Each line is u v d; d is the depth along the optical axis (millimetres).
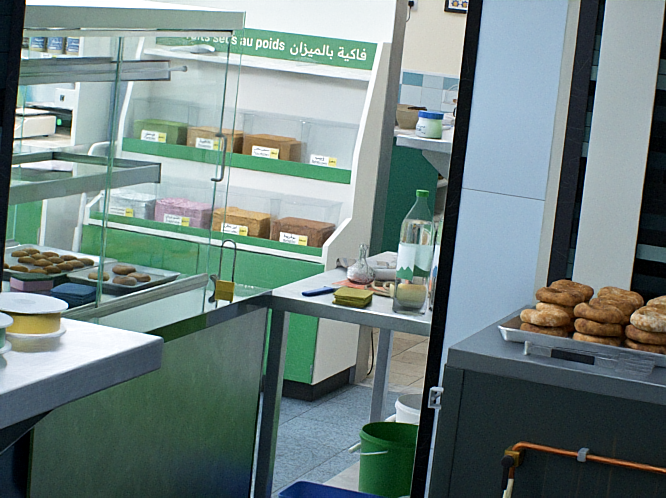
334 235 7171
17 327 1521
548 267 4102
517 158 4101
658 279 4014
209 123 7754
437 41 12081
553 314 3692
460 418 3550
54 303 1559
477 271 4167
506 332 3655
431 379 4236
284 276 7151
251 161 7439
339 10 7494
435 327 4217
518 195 4110
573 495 3481
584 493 3472
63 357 1461
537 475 3504
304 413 7058
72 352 1483
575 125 4041
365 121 7281
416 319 4639
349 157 7536
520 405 3501
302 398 7271
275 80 7619
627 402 3421
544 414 3485
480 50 4104
